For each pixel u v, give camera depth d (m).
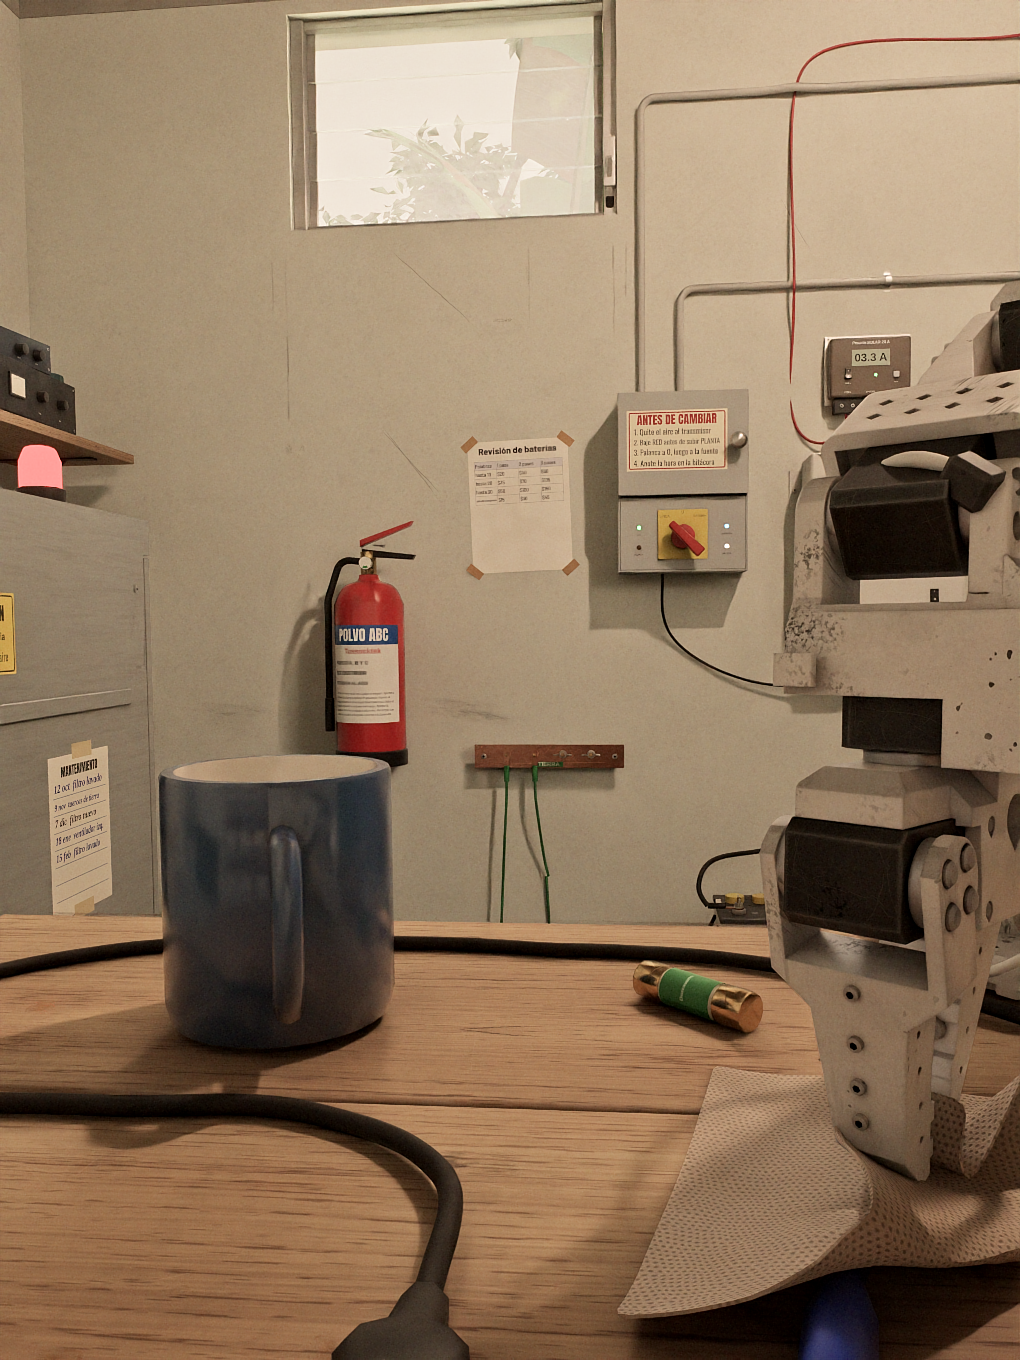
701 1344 0.215
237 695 2.418
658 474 2.189
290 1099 0.314
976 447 0.256
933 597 2.142
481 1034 0.379
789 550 2.281
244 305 2.366
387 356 2.341
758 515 2.283
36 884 1.268
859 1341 0.193
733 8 2.230
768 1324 0.221
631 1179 0.280
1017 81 2.184
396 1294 0.232
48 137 2.387
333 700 2.284
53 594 1.309
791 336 2.248
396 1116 0.317
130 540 1.513
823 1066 0.261
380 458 2.356
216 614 2.412
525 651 2.349
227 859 0.353
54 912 1.307
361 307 2.341
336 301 2.345
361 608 2.206
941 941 0.232
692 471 2.182
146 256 2.381
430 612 2.364
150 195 2.372
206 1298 0.232
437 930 0.510
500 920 2.340
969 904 0.239
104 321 2.399
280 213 2.346
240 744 2.424
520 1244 0.251
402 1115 0.318
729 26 2.233
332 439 2.364
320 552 2.381
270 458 2.380
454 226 2.311
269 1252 0.249
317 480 2.372
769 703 2.304
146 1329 0.222
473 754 2.373
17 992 0.429
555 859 2.368
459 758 2.376
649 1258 0.239
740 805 2.322
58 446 2.111
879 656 0.254
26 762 1.248
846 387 2.208
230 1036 0.358
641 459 2.190
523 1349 0.214
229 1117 0.318
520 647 2.349
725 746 2.318
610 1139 0.302
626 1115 0.316
